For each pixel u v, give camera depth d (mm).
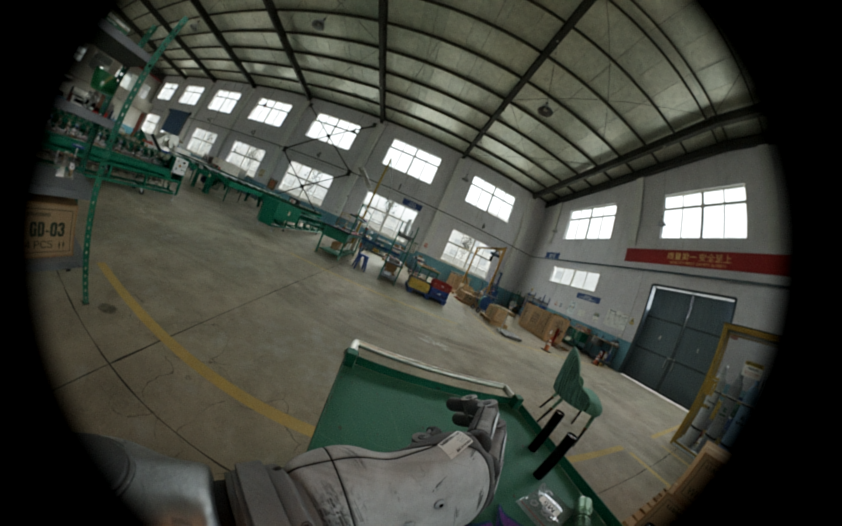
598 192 9084
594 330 6771
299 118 12215
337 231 5605
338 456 65
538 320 6916
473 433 93
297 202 12366
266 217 5137
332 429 259
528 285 12809
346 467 60
